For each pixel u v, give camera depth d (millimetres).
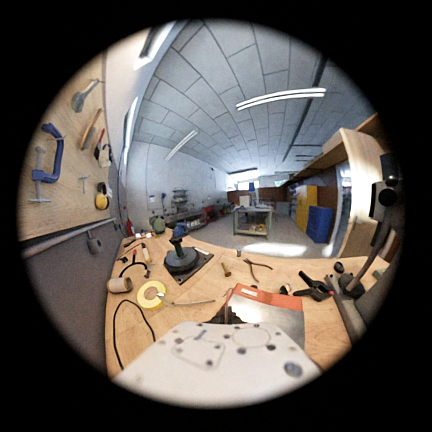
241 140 2449
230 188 7861
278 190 4531
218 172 6038
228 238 2369
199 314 117
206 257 417
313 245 826
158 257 416
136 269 263
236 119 1335
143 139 1428
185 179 3481
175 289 210
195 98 602
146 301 110
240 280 243
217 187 5906
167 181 2744
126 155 1028
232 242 2096
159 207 2555
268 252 1342
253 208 2270
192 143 2582
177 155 2933
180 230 770
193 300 170
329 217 547
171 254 360
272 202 4522
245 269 297
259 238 2020
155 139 1705
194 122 1449
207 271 323
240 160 4497
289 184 3177
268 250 1405
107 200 223
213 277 281
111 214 424
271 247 1470
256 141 2336
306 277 101
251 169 6076
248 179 8956
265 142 2245
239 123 1496
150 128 1132
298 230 1722
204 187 4656
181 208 3090
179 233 759
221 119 1388
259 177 8104
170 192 2905
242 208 2517
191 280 266
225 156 4019
